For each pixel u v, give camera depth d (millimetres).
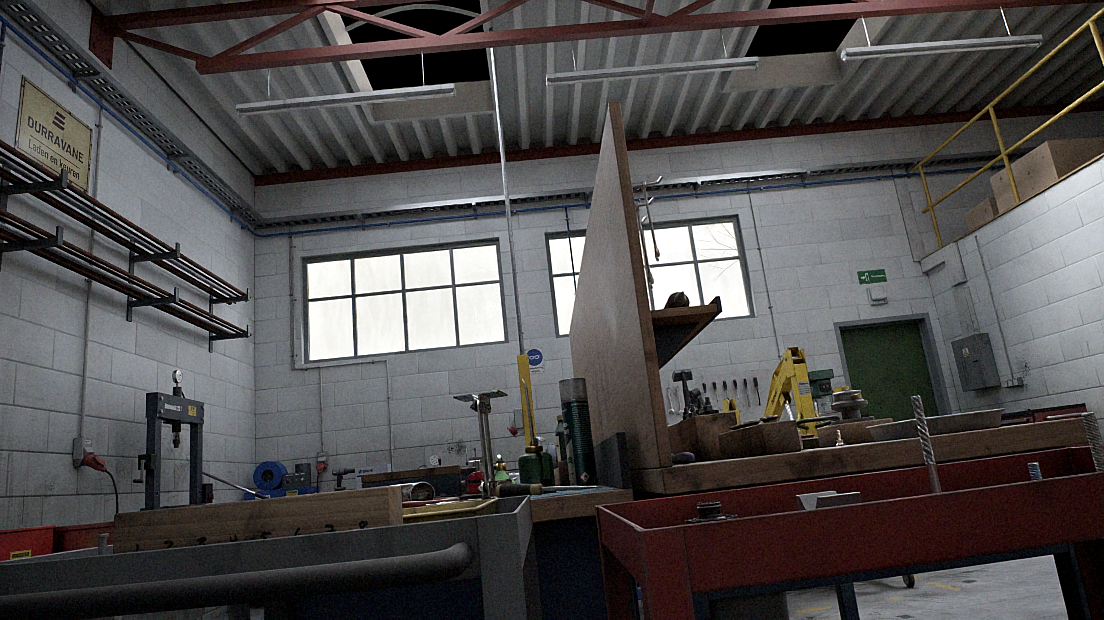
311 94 6323
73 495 4217
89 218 4435
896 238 7728
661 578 506
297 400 7193
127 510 4758
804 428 4317
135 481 4376
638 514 957
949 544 517
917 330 7636
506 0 5528
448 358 7325
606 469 1496
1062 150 6036
